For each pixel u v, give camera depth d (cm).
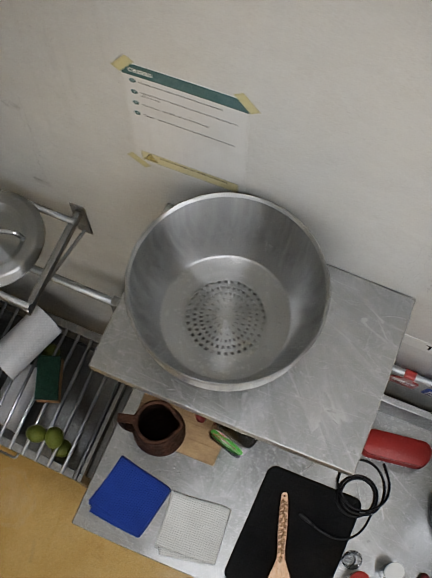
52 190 167.4
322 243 137.6
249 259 140.6
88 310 251.4
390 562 180.7
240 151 119.6
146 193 148.9
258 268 140.2
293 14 85.6
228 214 133.7
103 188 155.1
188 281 139.2
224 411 134.0
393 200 114.2
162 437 190.4
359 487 187.6
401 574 172.3
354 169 111.1
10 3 105.4
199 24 94.4
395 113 94.9
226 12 90.1
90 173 150.9
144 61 107.2
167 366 116.8
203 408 134.1
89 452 238.7
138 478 186.9
